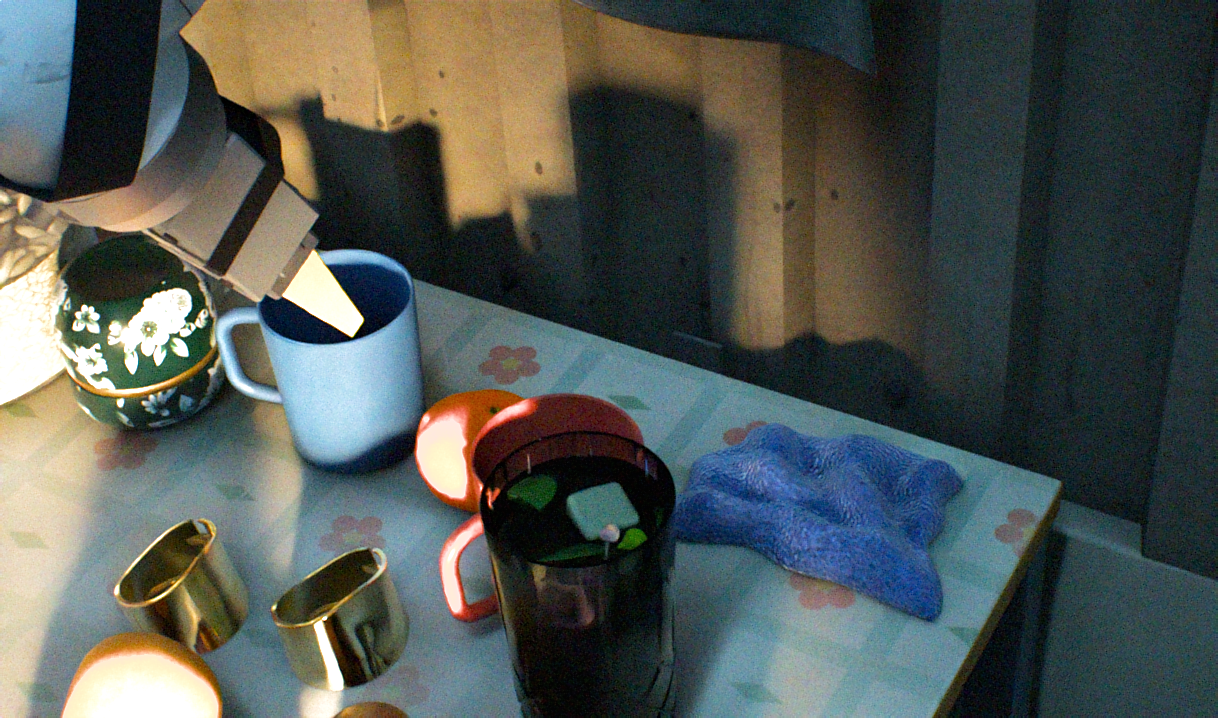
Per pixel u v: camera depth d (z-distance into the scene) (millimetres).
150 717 847
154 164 681
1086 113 925
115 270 1043
